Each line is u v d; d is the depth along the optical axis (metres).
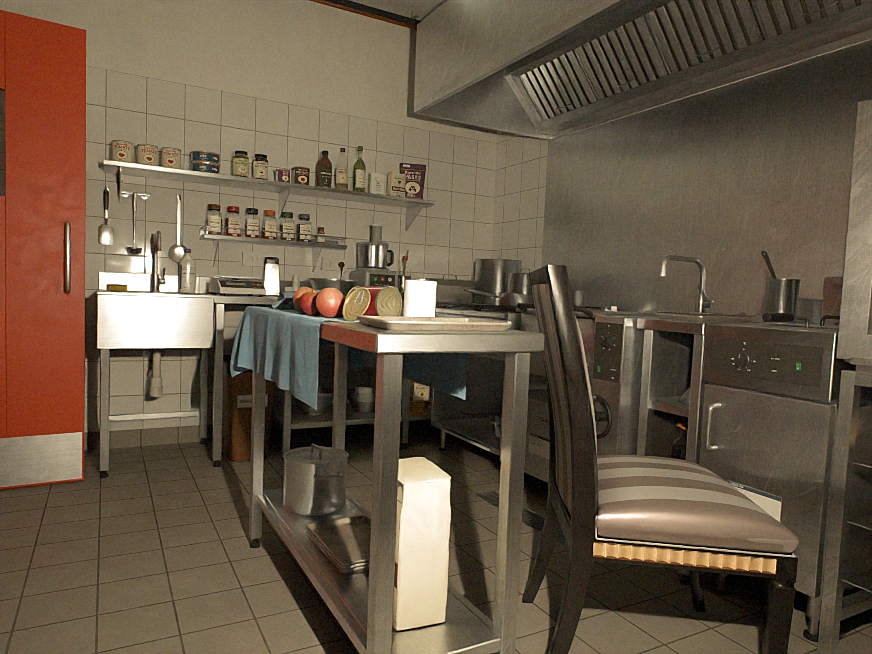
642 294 3.275
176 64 3.443
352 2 3.735
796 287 2.306
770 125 2.649
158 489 2.785
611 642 1.693
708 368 1.950
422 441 3.895
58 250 2.719
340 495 2.054
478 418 3.815
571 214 3.780
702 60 2.843
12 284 2.637
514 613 1.354
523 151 4.224
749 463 1.835
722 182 2.854
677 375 2.357
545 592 1.965
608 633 1.738
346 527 1.869
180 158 3.316
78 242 2.758
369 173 3.914
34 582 1.891
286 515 2.004
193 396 3.623
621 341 2.213
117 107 3.319
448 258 4.391
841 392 1.598
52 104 2.665
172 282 3.501
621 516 1.404
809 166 2.501
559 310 1.382
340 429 2.326
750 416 1.833
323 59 3.843
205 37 3.504
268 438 3.350
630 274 3.351
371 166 4.053
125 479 2.906
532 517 2.635
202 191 3.560
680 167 3.064
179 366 3.573
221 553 2.150
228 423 3.253
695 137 2.987
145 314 2.923
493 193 4.533
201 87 3.514
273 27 3.682
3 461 2.668
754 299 2.710
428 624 1.372
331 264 3.932
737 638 1.741
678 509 1.400
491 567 2.129
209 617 1.734
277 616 1.754
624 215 3.393
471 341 1.226
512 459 1.318
